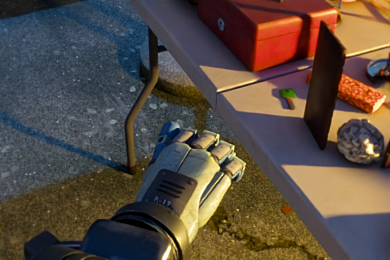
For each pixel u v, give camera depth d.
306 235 1.570
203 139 0.503
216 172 0.471
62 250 0.356
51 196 1.658
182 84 2.001
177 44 0.951
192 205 0.444
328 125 0.726
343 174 0.721
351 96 0.826
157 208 0.411
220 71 0.889
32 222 1.579
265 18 0.854
